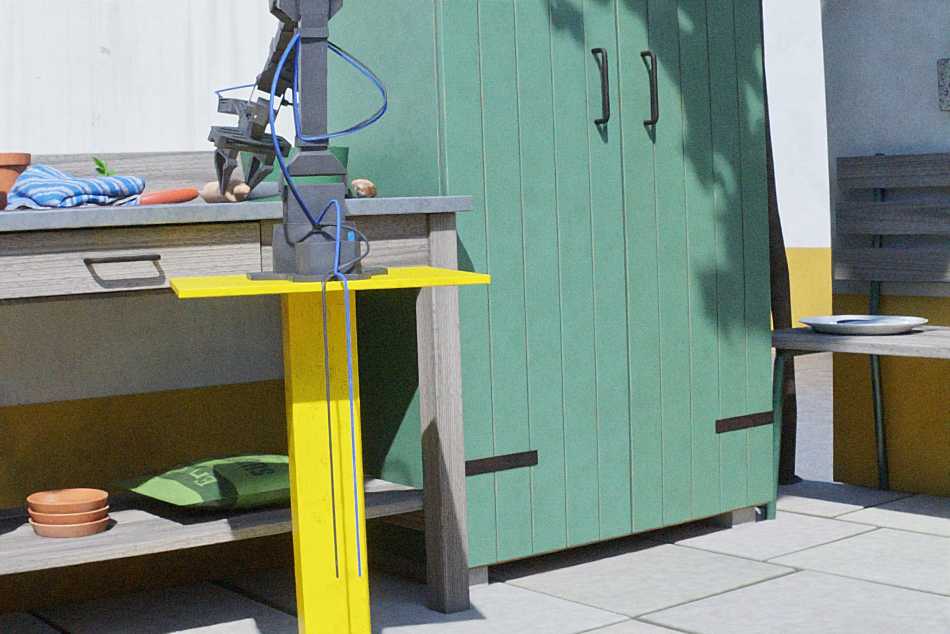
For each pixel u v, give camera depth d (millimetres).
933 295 3683
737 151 3375
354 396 2228
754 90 3406
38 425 2916
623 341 3180
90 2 2956
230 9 3150
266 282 2117
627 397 3191
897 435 3801
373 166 3093
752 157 3406
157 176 3028
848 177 3822
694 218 3297
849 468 3941
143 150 3042
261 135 2549
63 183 2520
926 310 3703
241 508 2746
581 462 3120
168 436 3092
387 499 2866
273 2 2226
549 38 3038
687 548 3295
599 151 3125
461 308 2924
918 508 3559
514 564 3219
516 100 2991
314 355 2212
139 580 3056
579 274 3101
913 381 3750
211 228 2516
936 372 3687
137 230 2434
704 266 3319
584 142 3100
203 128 3123
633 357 3198
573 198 3086
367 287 2057
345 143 3175
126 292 2452
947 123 3606
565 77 3065
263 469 2784
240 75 3171
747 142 3394
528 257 3020
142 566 3060
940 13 3591
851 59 3842
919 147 3685
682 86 3266
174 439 3100
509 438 3004
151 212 2411
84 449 2978
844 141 3886
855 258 3793
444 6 2879
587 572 3119
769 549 3235
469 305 2935
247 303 3200
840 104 3886
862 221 3780
